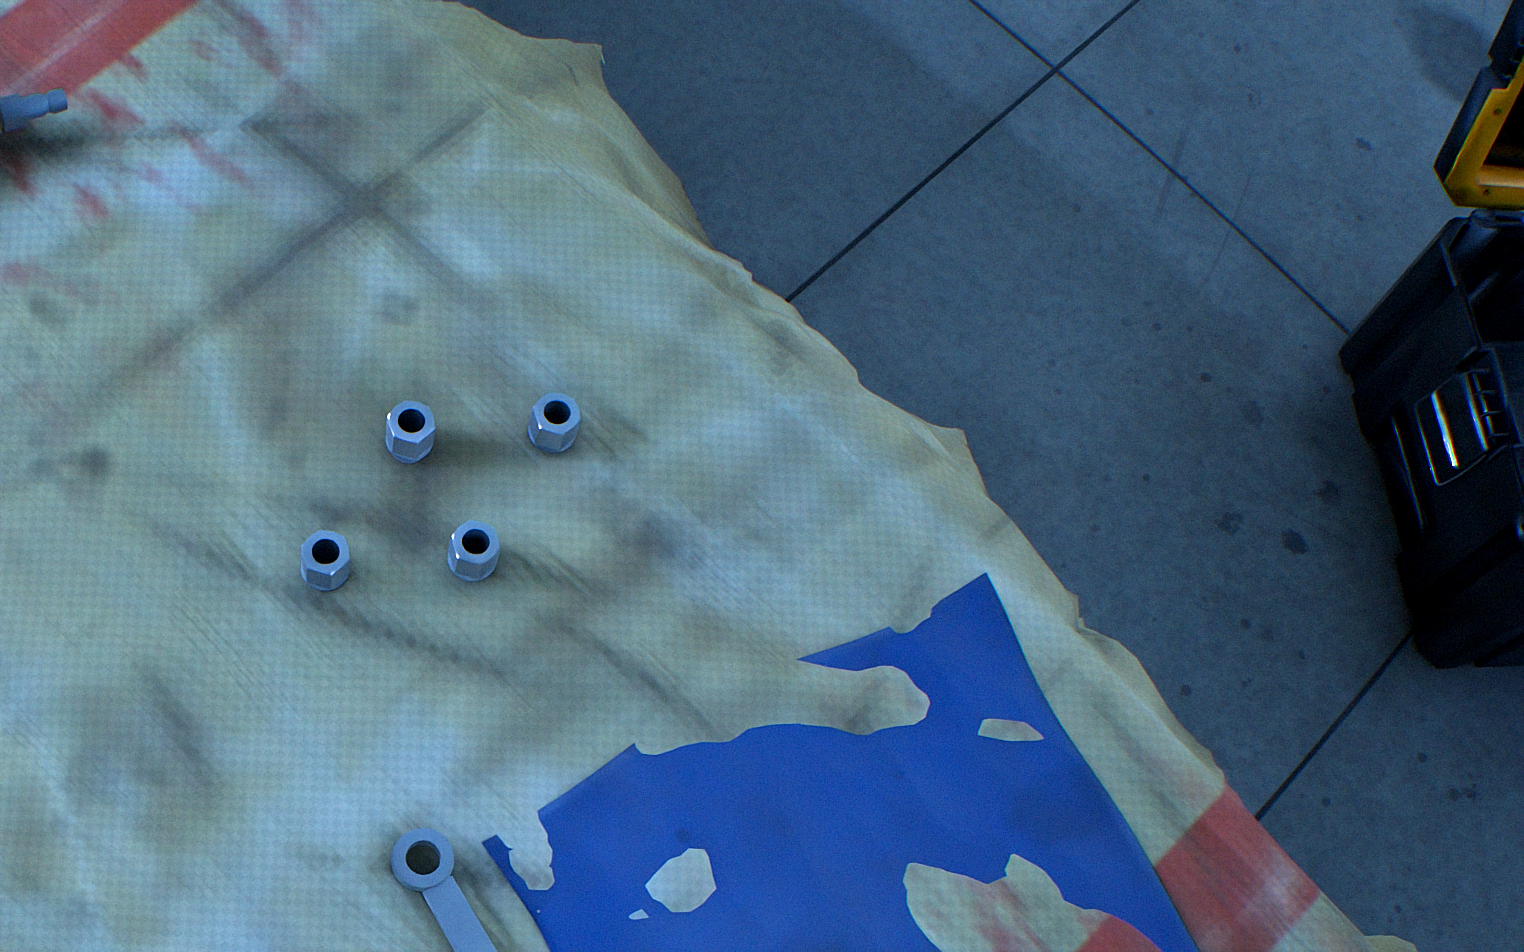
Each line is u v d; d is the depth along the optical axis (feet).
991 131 5.129
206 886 2.495
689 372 2.628
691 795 2.492
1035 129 5.128
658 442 2.613
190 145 2.764
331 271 2.689
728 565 2.570
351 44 2.798
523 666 2.540
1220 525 4.815
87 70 2.805
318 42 2.802
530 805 2.496
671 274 2.681
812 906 2.450
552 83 2.918
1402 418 4.714
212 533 2.599
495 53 2.906
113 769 2.537
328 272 2.688
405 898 2.478
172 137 2.769
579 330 2.662
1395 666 4.703
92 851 2.508
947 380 4.940
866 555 2.559
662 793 2.494
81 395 2.670
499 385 2.641
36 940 2.479
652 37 5.236
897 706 2.501
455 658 2.544
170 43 2.812
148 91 2.792
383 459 2.627
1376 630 4.729
